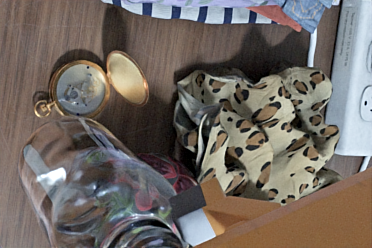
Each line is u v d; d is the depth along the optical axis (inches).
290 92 19.10
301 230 3.96
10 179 15.10
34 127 15.29
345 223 3.82
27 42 14.88
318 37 21.25
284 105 17.61
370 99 21.38
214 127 16.37
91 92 15.73
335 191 4.23
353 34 21.02
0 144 14.82
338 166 22.92
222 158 16.82
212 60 18.50
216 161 16.78
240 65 19.22
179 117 17.59
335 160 22.77
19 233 15.44
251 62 19.49
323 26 21.33
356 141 21.37
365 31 20.84
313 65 21.30
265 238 4.05
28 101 15.10
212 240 4.38
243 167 18.09
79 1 15.57
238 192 17.90
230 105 18.22
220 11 17.59
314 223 3.97
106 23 16.12
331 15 21.51
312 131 19.75
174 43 17.55
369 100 21.36
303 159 18.53
